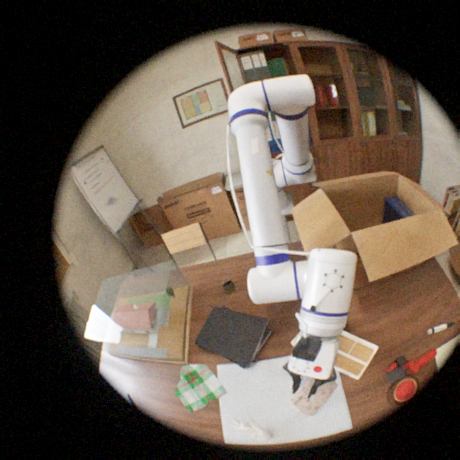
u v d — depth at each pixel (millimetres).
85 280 1379
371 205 816
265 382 508
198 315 773
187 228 1289
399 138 1684
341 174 1982
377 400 352
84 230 1501
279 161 1058
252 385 505
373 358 477
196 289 890
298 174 985
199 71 1420
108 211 1559
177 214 2189
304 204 753
